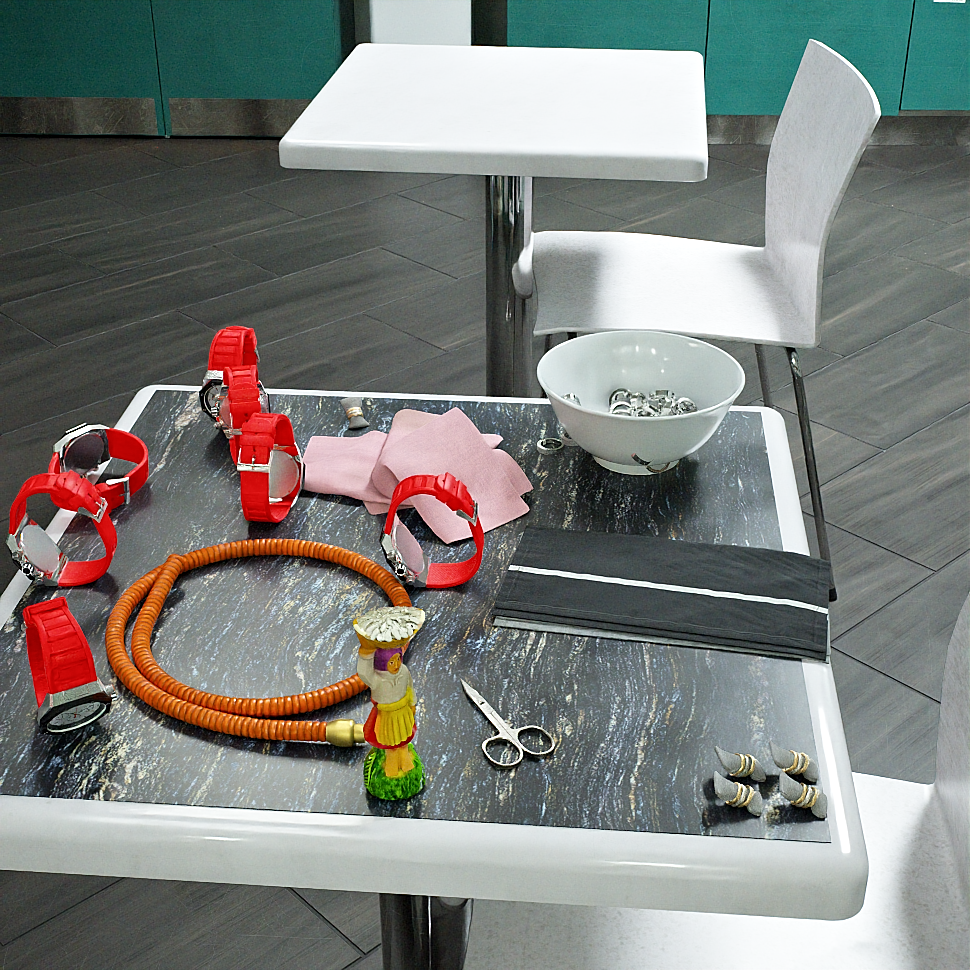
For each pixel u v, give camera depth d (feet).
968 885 4.072
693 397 4.062
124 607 3.320
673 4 14.325
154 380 10.293
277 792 2.838
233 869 2.782
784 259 8.034
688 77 7.537
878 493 8.903
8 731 3.000
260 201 13.608
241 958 5.759
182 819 2.780
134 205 13.512
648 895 2.724
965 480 9.040
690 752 2.939
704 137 6.656
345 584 3.467
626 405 4.063
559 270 8.019
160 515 3.744
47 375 10.365
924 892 4.097
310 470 3.875
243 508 3.628
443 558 3.565
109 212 13.348
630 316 7.423
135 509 3.770
